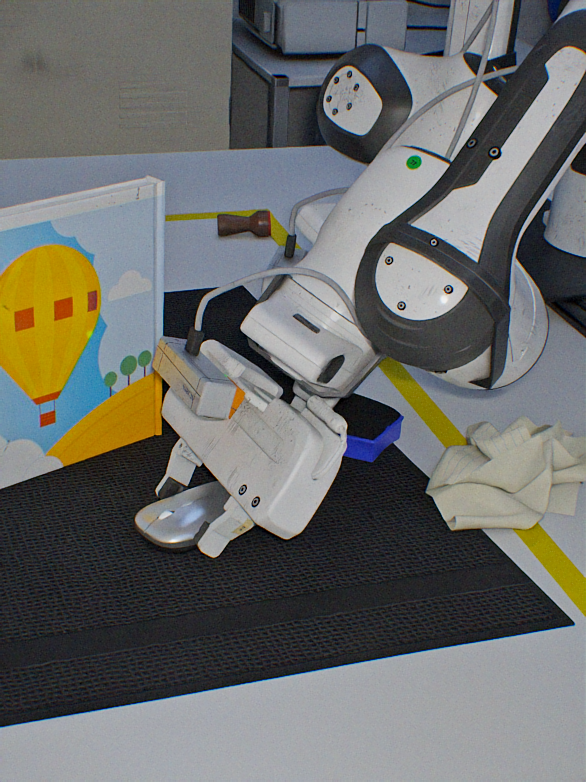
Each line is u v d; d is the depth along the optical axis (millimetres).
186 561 1103
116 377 1229
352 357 1079
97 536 1129
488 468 1161
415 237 967
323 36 2602
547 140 970
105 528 1141
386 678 987
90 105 2448
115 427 1246
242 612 1045
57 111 2437
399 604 1062
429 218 976
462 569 1108
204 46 2462
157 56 2447
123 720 936
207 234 1761
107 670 978
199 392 1050
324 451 1046
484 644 1026
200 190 1911
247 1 2775
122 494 1189
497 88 1168
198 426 1148
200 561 1103
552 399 1388
